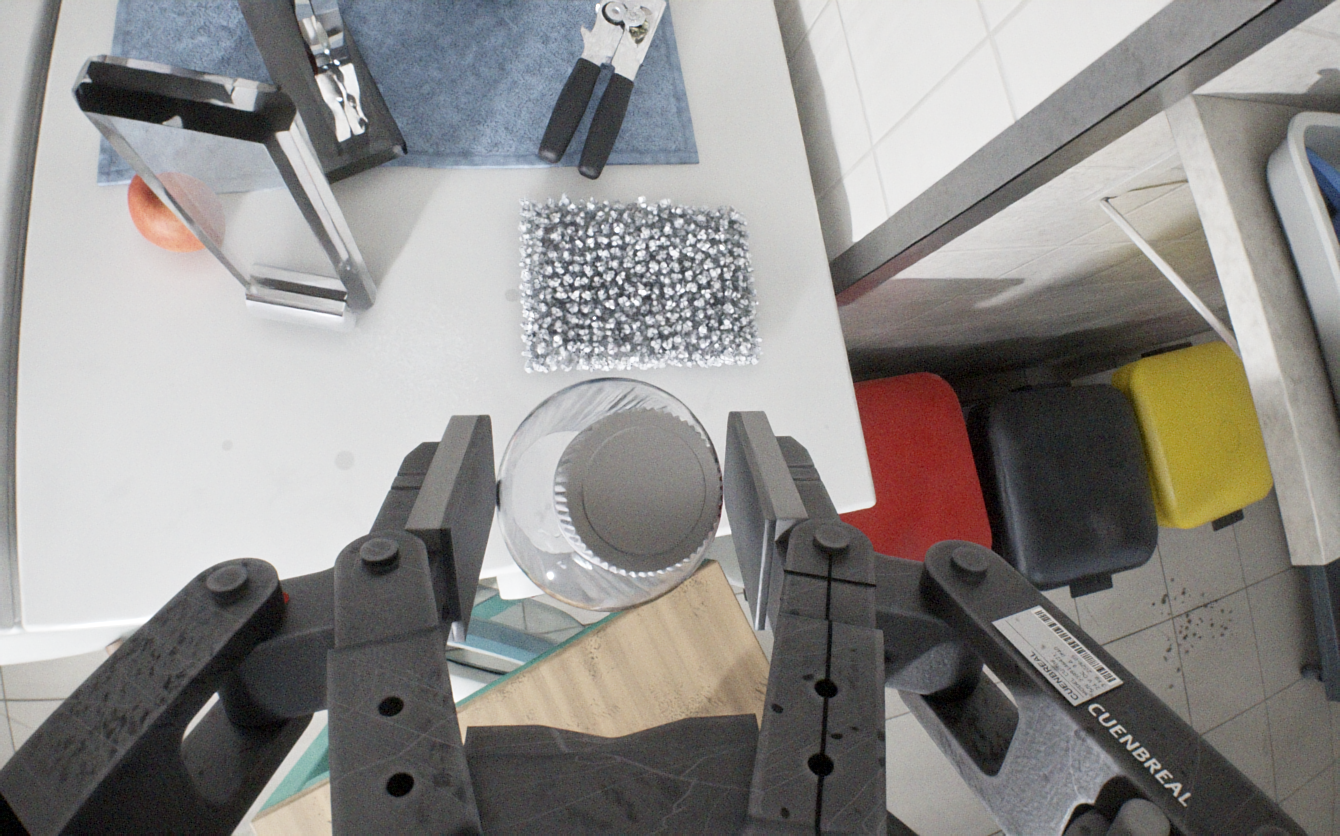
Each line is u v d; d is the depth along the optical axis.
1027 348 1.302
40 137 0.446
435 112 0.528
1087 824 0.068
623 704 0.509
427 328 0.491
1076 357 1.610
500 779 0.066
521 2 0.571
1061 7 0.378
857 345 0.956
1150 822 0.061
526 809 0.063
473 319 0.502
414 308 0.492
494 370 0.497
